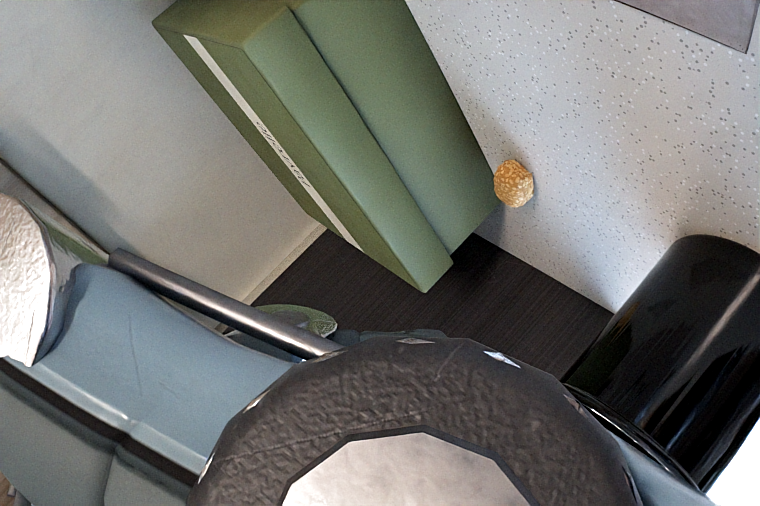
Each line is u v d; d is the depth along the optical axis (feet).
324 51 0.937
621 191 0.949
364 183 1.071
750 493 1.531
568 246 1.267
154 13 1.346
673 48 0.633
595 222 1.096
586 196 1.049
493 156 1.208
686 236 0.874
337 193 1.141
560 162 1.028
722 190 0.751
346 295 1.719
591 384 0.781
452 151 1.177
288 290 1.827
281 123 1.038
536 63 0.857
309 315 0.337
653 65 0.679
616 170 0.915
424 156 1.141
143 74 1.398
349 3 0.927
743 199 0.730
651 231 0.969
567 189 1.082
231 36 0.882
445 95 1.112
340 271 1.783
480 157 1.227
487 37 0.898
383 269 1.718
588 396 0.758
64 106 1.313
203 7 1.072
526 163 1.125
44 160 1.337
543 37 0.798
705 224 0.837
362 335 0.326
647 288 0.849
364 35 0.966
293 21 0.874
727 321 0.742
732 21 0.533
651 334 0.776
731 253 0.786
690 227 0.872
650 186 0.876
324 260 1.837
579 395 0.767
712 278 0.779
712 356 0.730
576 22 0.724
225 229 1.738
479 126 1.152
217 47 0.953
